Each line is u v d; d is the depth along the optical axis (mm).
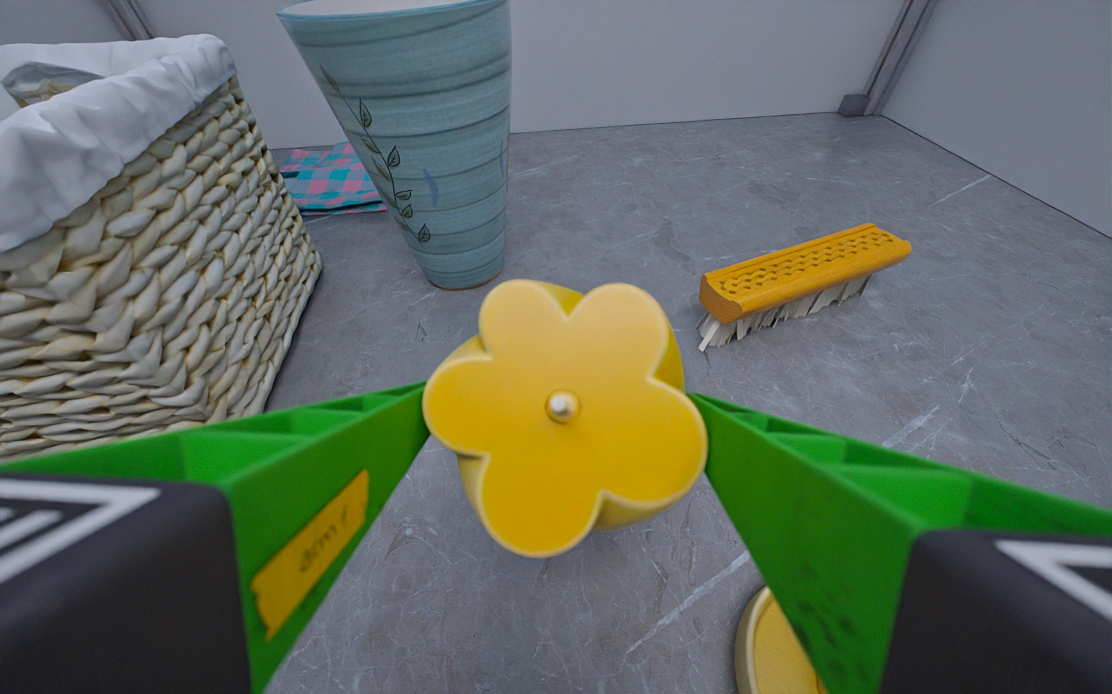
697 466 87
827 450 67
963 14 539
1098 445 260
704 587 217
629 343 93
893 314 352
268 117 688
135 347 208
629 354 92
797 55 639
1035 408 281
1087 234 416
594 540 237
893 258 322
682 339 345
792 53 637
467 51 250
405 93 253
